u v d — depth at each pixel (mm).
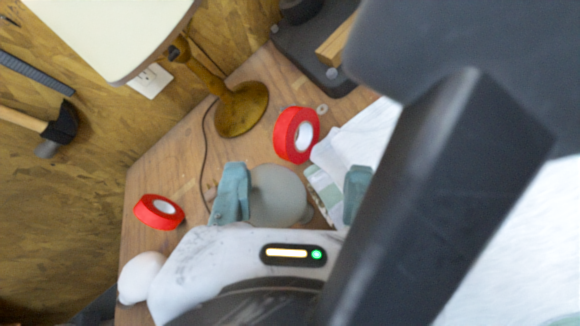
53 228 556
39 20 297
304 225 235
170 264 54
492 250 129
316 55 303
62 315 884
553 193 128
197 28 382
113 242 695
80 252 663
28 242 553
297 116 222
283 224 162
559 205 125
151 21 188
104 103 403
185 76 431
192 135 434
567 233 120
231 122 352
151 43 196
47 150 392
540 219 129
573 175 123
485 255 129
